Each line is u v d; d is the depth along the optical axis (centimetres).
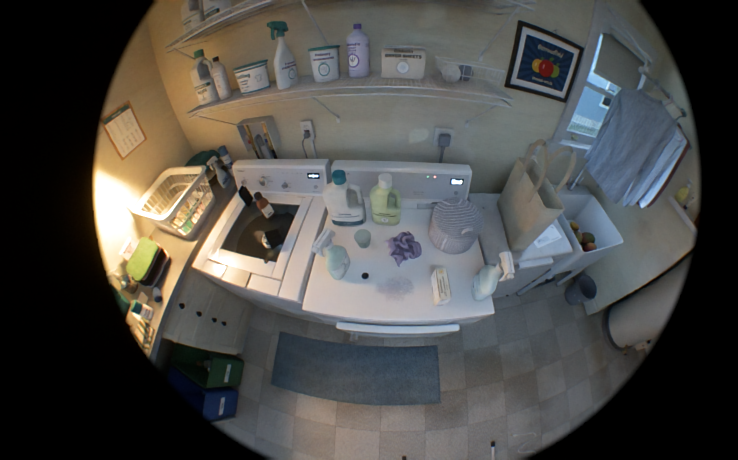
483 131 99.7
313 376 88.8
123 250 37.6
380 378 93.3
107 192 32.3
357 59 62.9
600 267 110.8
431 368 99.1
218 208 89.1
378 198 76.6
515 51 67.1
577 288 114.1
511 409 65.7
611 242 88.7
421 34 68.2
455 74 58.6
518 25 58.8
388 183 72.7
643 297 64.2
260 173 96.2
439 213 76.5
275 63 53.5
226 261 65.9
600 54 56.5
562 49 61.6
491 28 63.0
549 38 59.7
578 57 61.4
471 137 102.7
